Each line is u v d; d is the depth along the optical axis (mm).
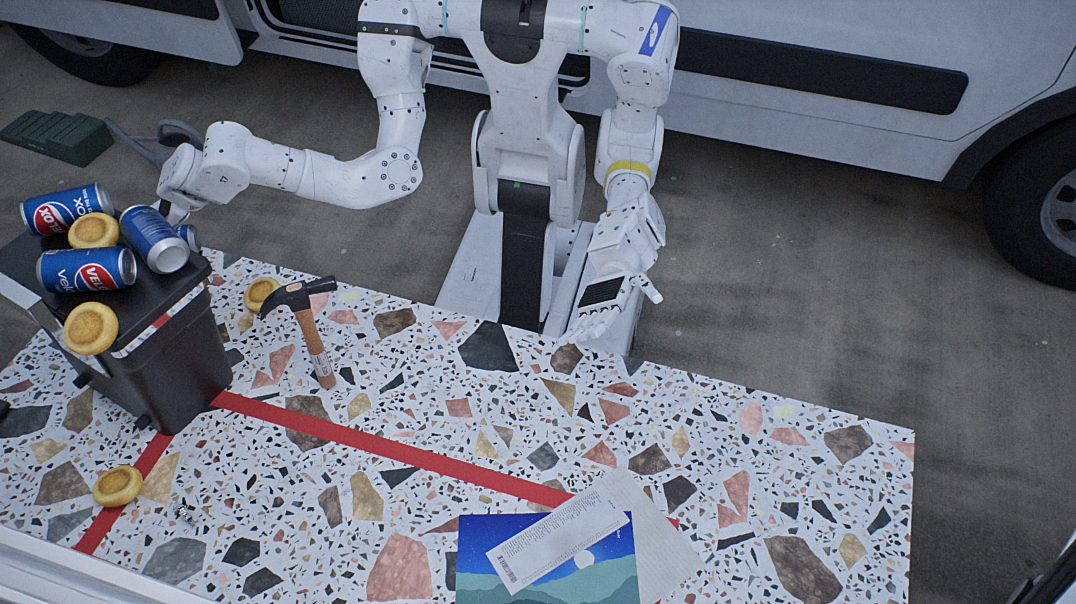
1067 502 2176
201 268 1276
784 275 2703
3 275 1190
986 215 2534
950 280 2683
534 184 1750
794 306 2617
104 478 1342
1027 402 2378
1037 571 2057
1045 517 2149
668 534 1308
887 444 1411
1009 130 2248
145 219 1255
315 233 2845
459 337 1568
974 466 2247
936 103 2255
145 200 2960
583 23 1378
